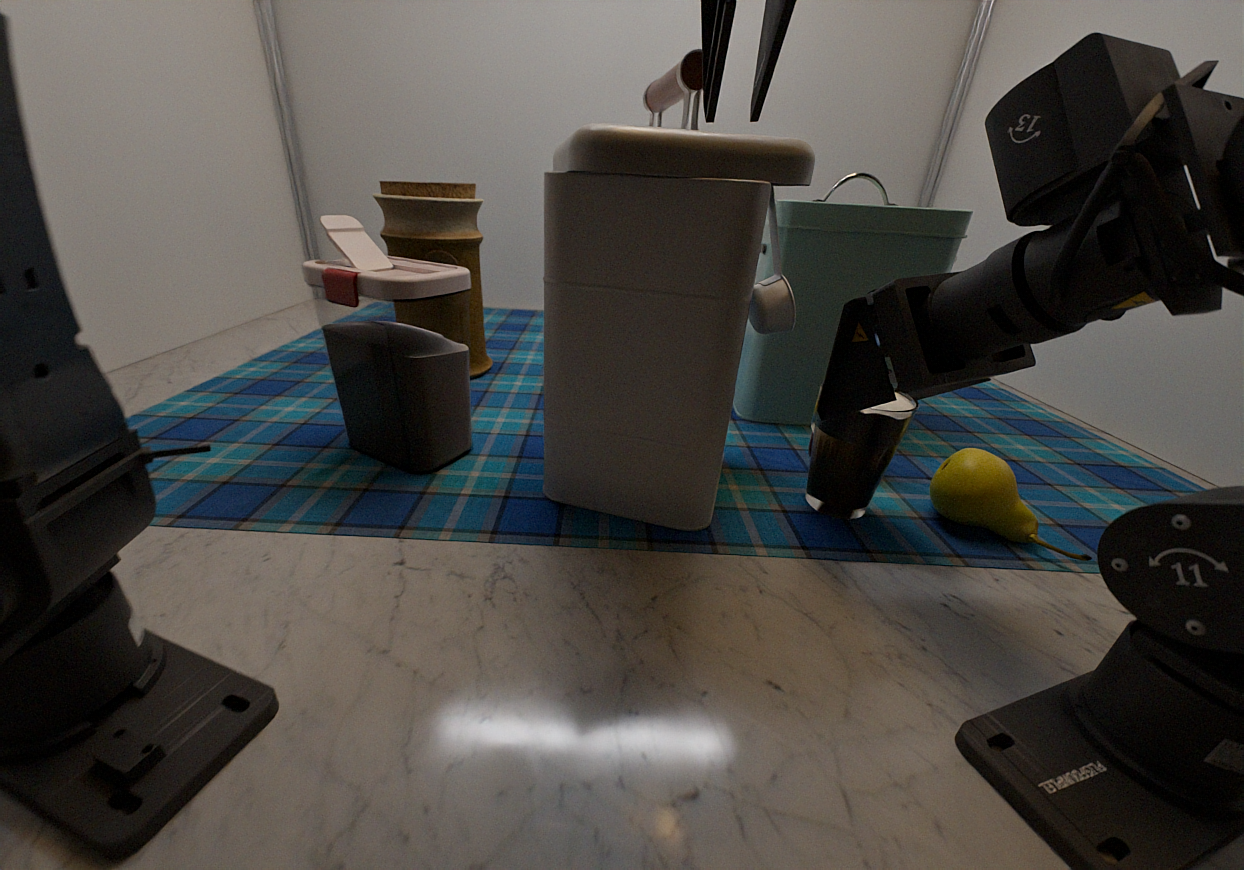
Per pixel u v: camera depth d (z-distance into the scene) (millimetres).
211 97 811
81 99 613
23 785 211
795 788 235
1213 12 558
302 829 211
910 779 242
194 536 376
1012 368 327
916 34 915
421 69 950
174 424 537
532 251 1093
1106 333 657
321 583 339
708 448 377
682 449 381
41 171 574
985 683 294
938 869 209
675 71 325
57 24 582
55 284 181
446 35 927
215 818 213
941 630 329
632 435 389
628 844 212
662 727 259
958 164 953
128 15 666
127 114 672
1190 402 560
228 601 320
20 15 546
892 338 322
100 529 207
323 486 444
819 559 389
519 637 306
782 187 1030
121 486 219
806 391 601
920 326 323
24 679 210
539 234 1078
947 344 315
